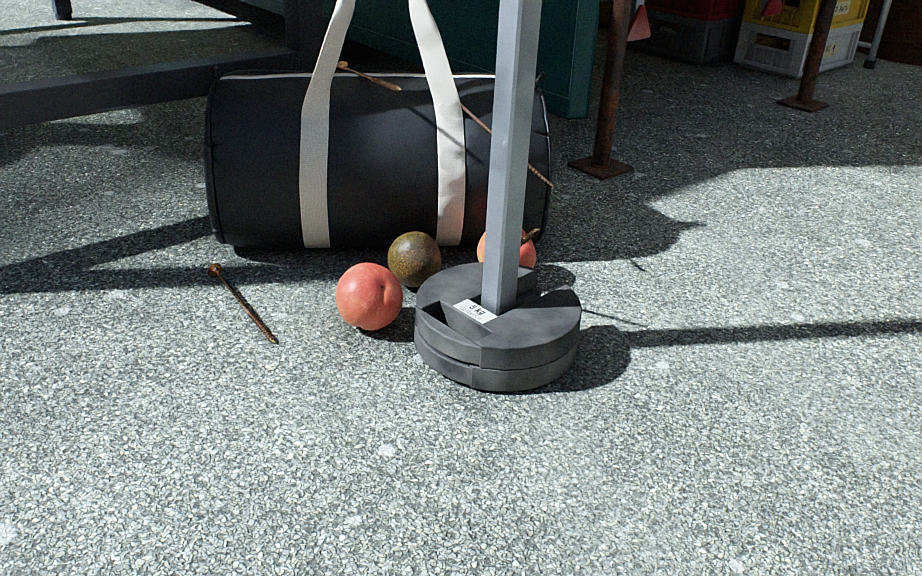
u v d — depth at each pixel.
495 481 0.767
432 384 0.901
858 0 2.177
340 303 0.957
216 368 0.915
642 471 0.786
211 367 0.917
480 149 1.083
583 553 0.693
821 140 1.700
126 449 0.792
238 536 0.698
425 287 0.965
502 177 0.849
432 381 0.906
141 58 2.135
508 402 0.876
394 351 0.956
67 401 0.855
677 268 1.165
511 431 0.833
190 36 2.379
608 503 0.746
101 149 1.525
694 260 1.190
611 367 0.940
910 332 1.029
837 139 1.709
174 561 0.672
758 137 1.705
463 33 1.632
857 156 1.617
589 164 1.509
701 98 1.956
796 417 0.868
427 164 1.079
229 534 0.700
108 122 1.665
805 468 0.797
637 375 0.928
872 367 0.956
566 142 1.640
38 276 1.089
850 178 1.507
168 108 1.760
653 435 0.834
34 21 2.497
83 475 0.758
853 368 0.953
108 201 1.314
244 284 1.087
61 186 1.363
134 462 0.776
